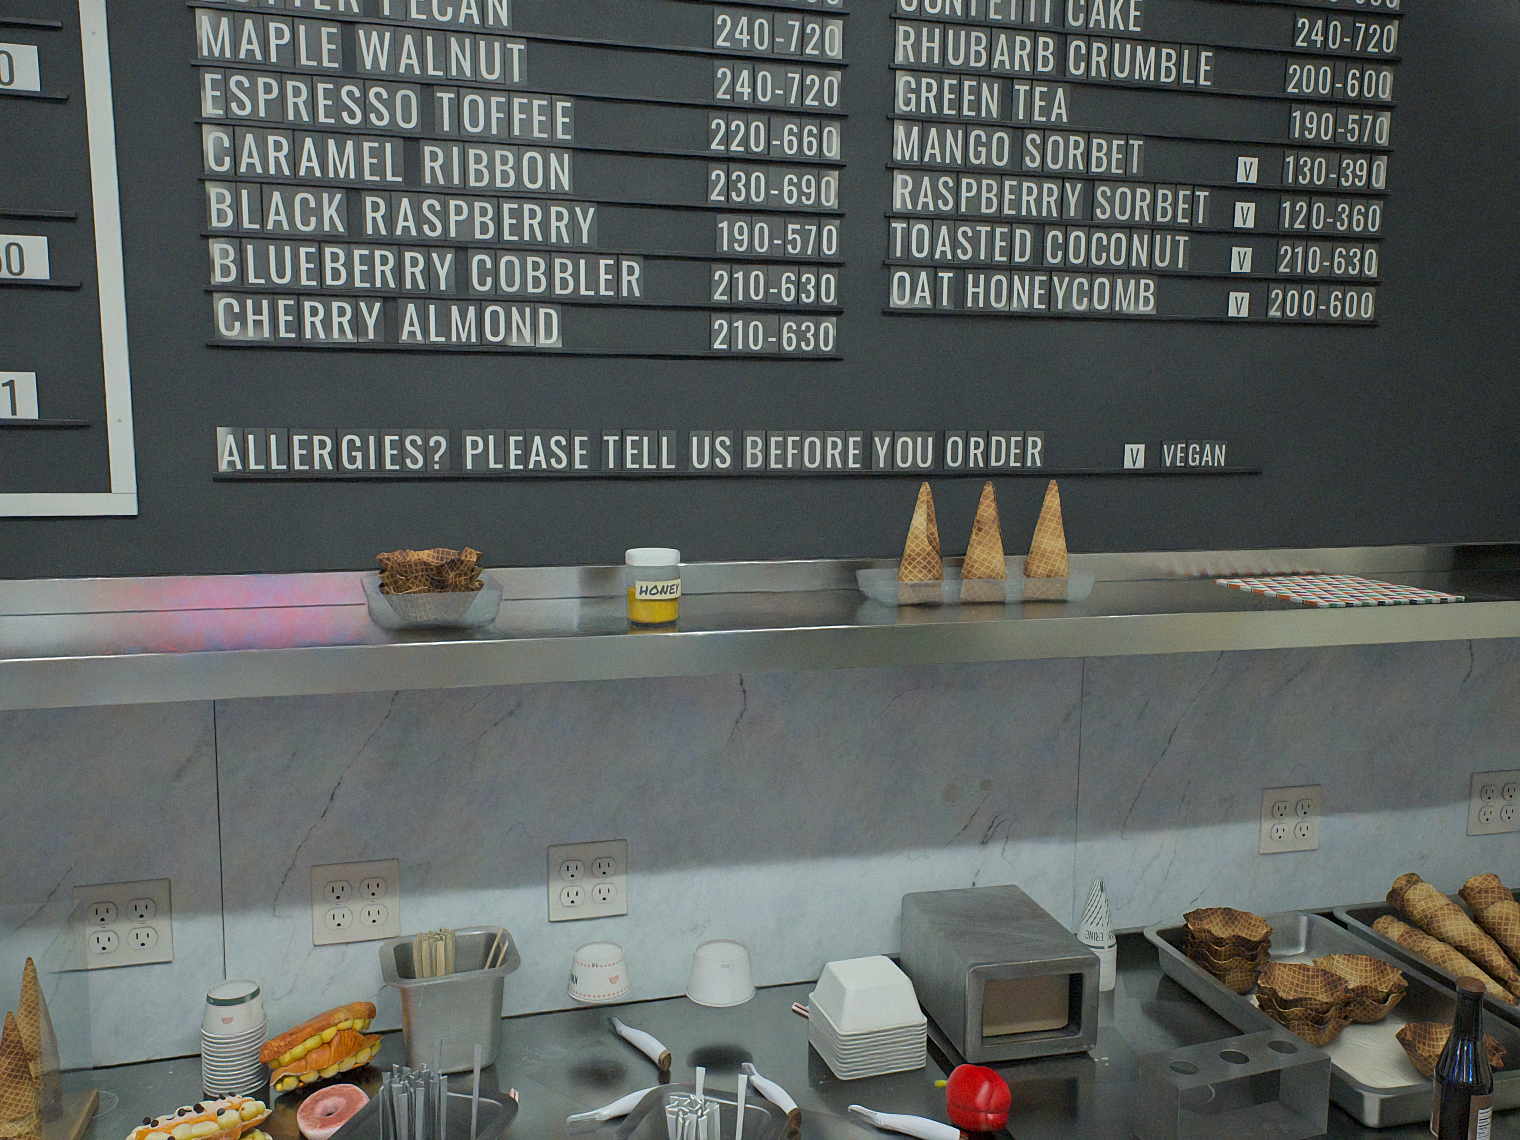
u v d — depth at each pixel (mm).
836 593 1964
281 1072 1716
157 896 1783
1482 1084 1565
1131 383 2096
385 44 1729
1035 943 1871
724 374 1915
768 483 1956
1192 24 2040
